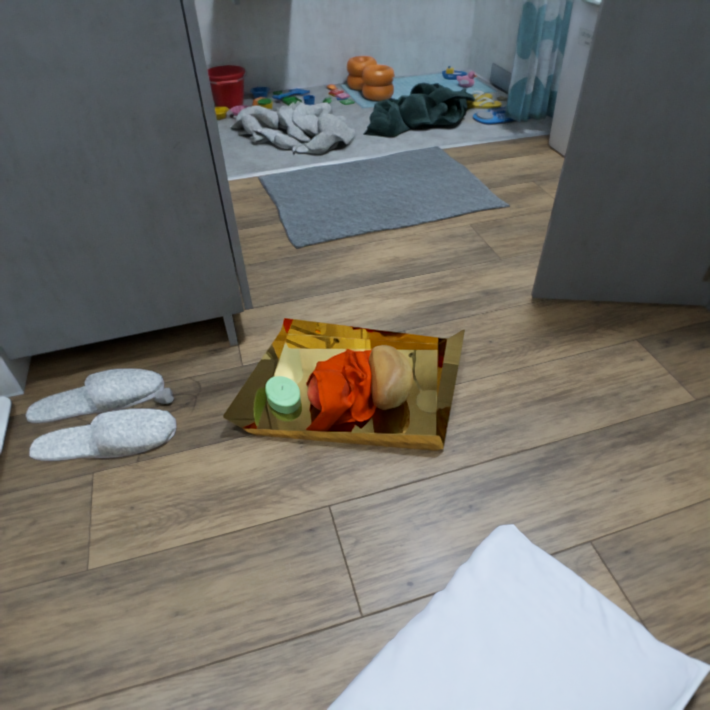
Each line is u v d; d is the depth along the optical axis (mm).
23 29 733
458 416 1068
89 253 986
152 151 900
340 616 791
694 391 1102
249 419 1054
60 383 1157
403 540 878
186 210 988
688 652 738
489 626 681
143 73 818
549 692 614
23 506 934
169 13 776
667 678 650
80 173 888
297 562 854
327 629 778
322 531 893
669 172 1073
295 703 707
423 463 988
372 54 2595
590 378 1136
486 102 2359
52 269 984
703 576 818
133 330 1127
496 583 736
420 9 2519
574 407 1078
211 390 1133
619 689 627
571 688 619
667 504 912
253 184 1836
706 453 988
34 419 1071
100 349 1235
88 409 1088
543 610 696
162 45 801
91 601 811
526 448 1007
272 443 1029
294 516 914
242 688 721
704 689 703
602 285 1278
